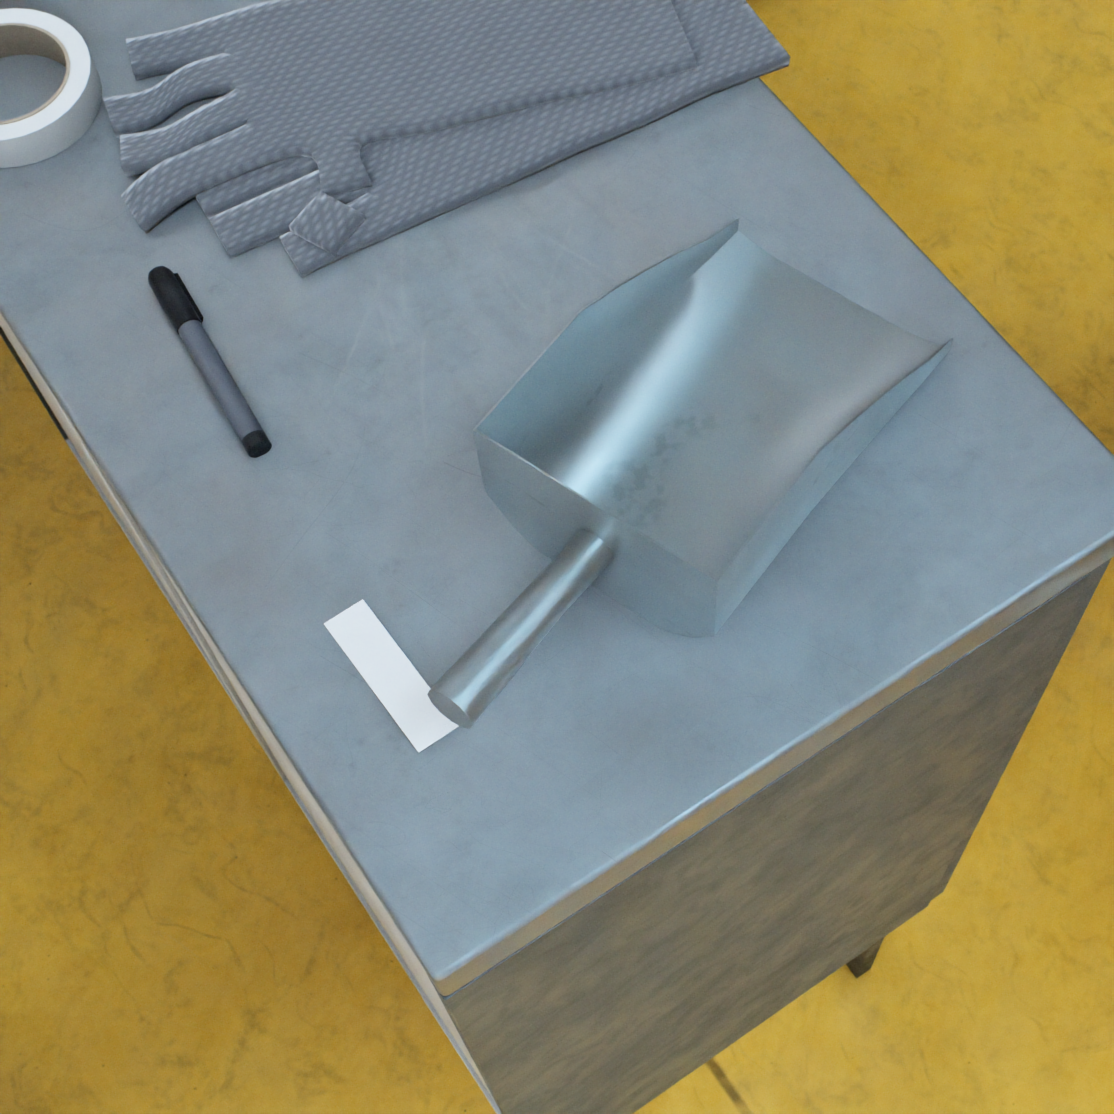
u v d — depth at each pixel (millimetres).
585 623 910
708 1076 1632
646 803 867
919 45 2190
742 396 970
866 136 2126
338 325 990
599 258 1012
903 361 978
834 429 956
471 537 931
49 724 1781
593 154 1046
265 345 984
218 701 1793
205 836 1730
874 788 1066
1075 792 1758
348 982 1668
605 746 880
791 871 1111
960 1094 1627
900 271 1010
